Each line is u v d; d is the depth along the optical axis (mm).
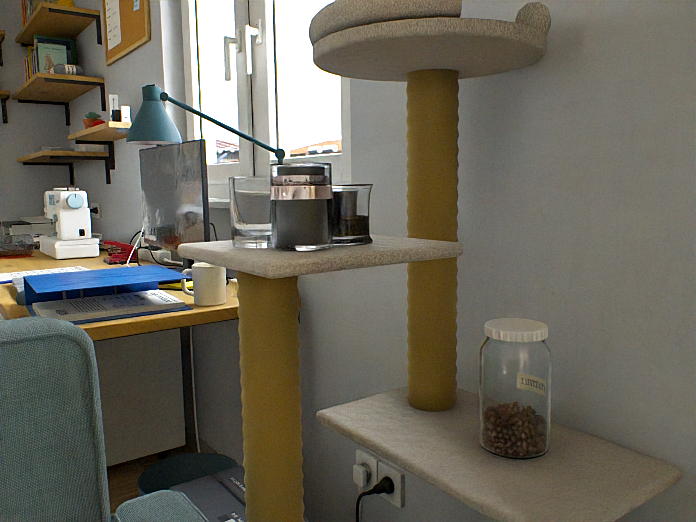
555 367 975
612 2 848
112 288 1550
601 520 685
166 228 1876
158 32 2301
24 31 3193
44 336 644
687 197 788
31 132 3539
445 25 720
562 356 963
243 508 1251
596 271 902
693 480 812
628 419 881
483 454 845
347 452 1488
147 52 2419
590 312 916
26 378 626
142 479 1554
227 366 2037
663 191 813
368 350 1382
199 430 2301
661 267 823
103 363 2057
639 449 871
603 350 904
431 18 719
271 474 831
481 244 1081
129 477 2120
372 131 1304
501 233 1042
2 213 3487
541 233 976
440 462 823
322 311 1527
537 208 978
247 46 1756
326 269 694
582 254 919
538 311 993
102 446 688
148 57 2415
